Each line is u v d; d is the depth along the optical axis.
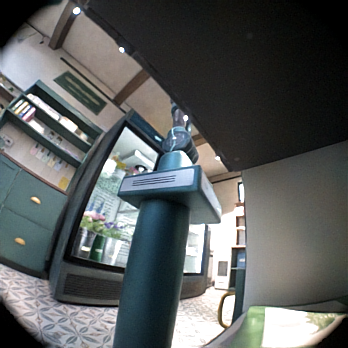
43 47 1.170
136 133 1.570
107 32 0.116
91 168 1.279
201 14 0.096
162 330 0.227
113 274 0.951
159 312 0.249
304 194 0.250
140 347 0.185
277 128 0.206
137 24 0.109
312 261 0.176
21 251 0.654
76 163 1.477
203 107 0.203
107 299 0.818
